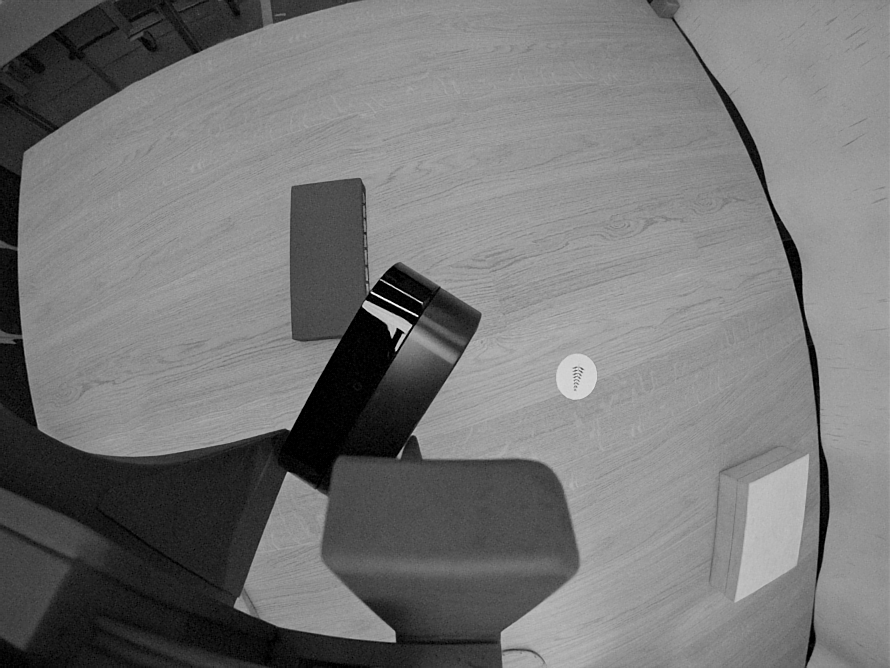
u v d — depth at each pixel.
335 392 0.108
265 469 0.114
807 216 0.288
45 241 0.260
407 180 0.292
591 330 0.296
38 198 0.261
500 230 0.295
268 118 0.286
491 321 0.290
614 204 0.305
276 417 0.273
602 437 0.291
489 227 0.294
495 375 0.288
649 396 0.297
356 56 0.296
